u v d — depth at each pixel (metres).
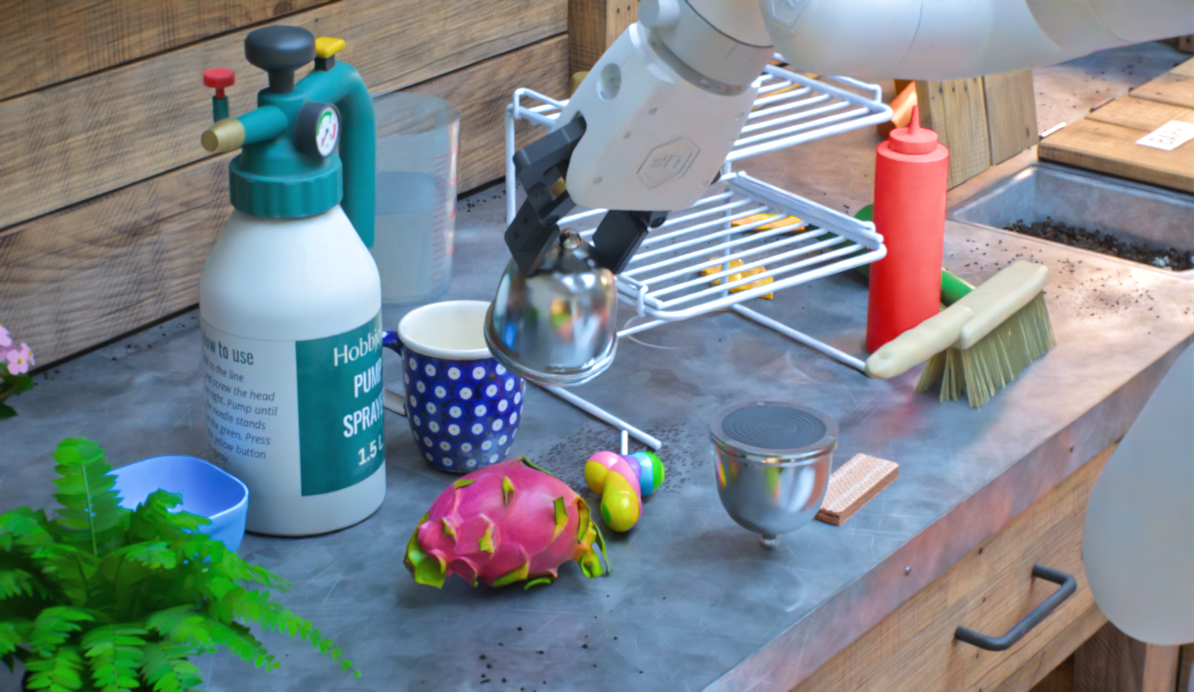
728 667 1.427
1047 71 2.575
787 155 2.308
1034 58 1.254
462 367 1.616
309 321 1.520
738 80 1.332
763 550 1.564
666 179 1.394
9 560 1.247
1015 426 1.743
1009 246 2.084
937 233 1.815
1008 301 1.804
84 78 1.793
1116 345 1.883
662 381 1.813
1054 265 2.043
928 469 1.676
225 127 1.457
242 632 1.238
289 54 1.493
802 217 1.845
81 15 1.773
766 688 1.464
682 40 1.318
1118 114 2.371
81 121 1.799
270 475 1.556
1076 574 1.885
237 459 1.562
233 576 1.282
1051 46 1.237
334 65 1.572
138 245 1.873
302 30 1.512
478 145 2.190
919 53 1.250
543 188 1.383
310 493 1.562
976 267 2.037
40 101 1.762
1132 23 1.100
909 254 1.812
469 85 2.158
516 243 1.423
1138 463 1.164
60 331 1.827
